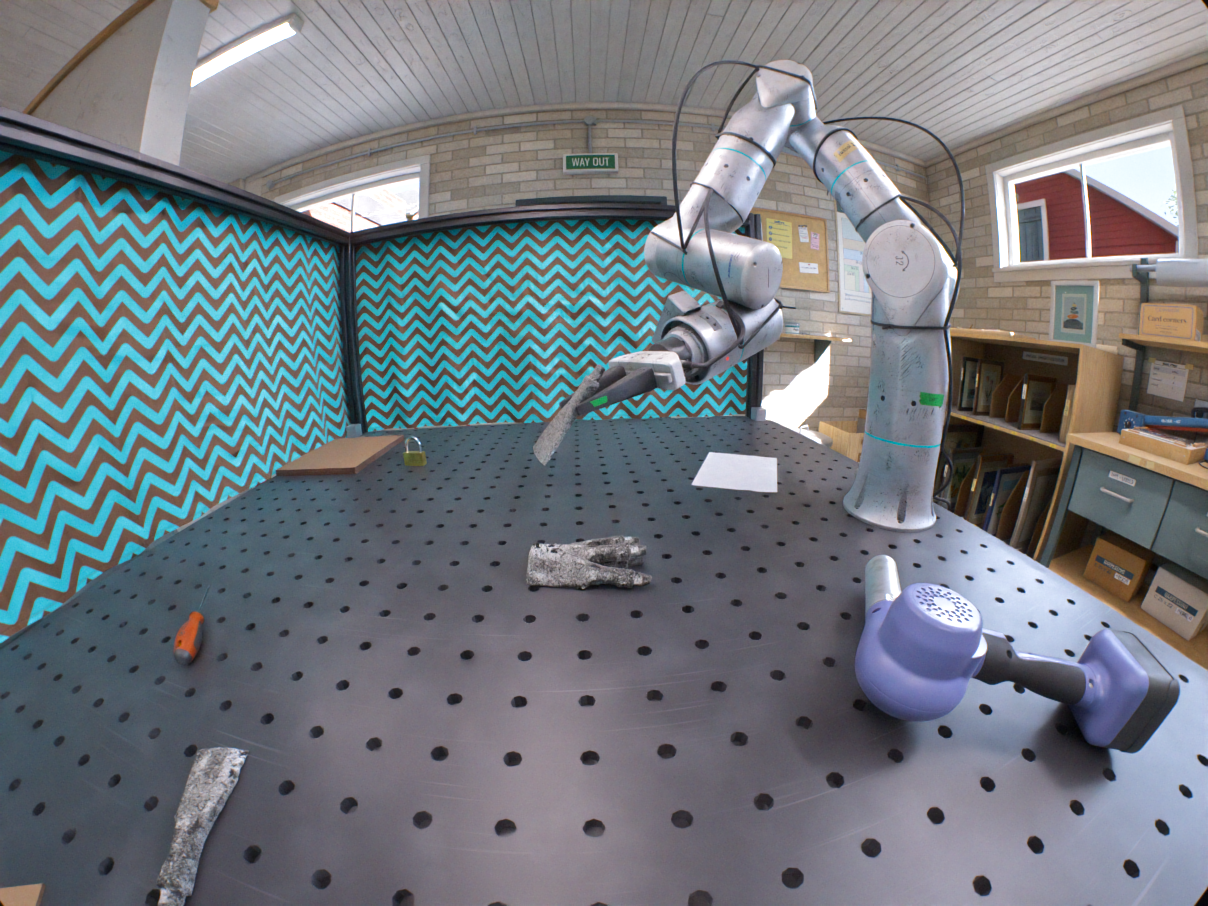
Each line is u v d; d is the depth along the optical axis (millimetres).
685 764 201
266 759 166
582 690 271
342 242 955
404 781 180
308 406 913
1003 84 926
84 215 227
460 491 678
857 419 2638
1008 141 1279
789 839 139
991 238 1684
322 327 974
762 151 501
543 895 121
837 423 2588
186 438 504
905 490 461
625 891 123
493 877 128
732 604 374
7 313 149
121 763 108
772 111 476
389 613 356
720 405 1249
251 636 279
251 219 610
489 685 272
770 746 205
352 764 183
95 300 284
